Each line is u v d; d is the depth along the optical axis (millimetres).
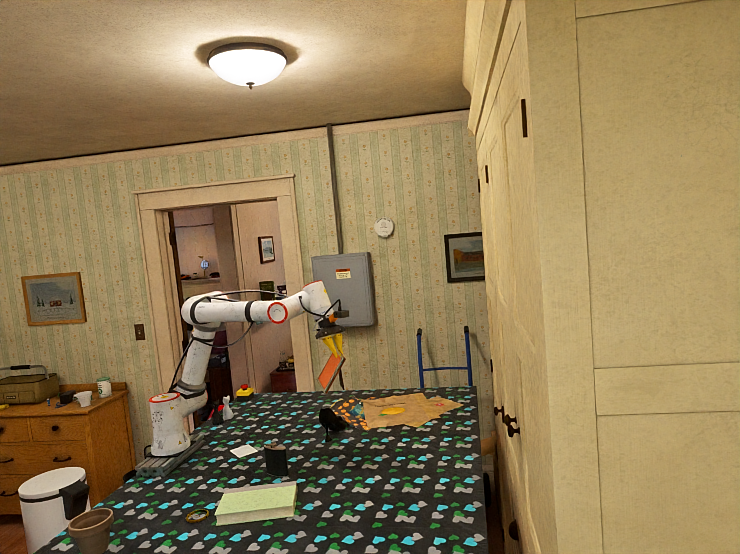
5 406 3459
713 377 827
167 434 2019
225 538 1489
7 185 3646
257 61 1828
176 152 3426
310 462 1940
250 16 1594
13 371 3793
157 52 1818
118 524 1617
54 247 3641
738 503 845
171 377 3590
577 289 844
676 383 837
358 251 3324
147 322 3594
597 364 855
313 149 3300
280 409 2575
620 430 861
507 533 2463
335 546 1404
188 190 3432
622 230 828
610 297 842
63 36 1619
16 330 3754
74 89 2139
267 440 2190
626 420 858
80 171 3553
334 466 1889
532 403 1166
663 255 823
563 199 833
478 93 1776
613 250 833
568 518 885
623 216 826
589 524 881
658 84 799
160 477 1925
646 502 866
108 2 1426
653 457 857
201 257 7509
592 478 872
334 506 1611
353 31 1785
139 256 3552
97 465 3301
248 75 1872
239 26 1660
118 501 1768
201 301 1999
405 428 2188
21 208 3648
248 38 1765
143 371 3637
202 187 3415
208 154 3406
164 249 3569
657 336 837
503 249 1590
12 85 2025
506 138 1289
